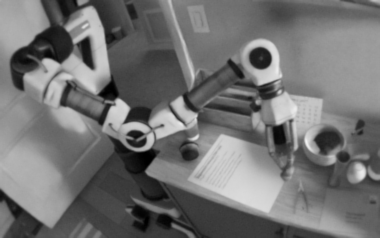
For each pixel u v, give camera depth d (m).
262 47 0.425
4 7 0.975
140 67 3.365
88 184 1.918
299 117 0.747
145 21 3.404
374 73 0.579
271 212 0.585
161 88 2.755
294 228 0.598
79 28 0.641
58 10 0.603
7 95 1.183
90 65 0.749
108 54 4.290
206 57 0.941
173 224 1.152
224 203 0.660
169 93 2.630
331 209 0.526
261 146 0.762
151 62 3.389
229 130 0.856
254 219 0.703
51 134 1.549
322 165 0.606
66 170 1.716
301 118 0.744
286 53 0.738
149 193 1.158
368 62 0.571
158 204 1.156
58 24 0.608
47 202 1.562
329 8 0.538
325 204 0.544
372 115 0.681
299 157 0.687
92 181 1.934
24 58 0.480
